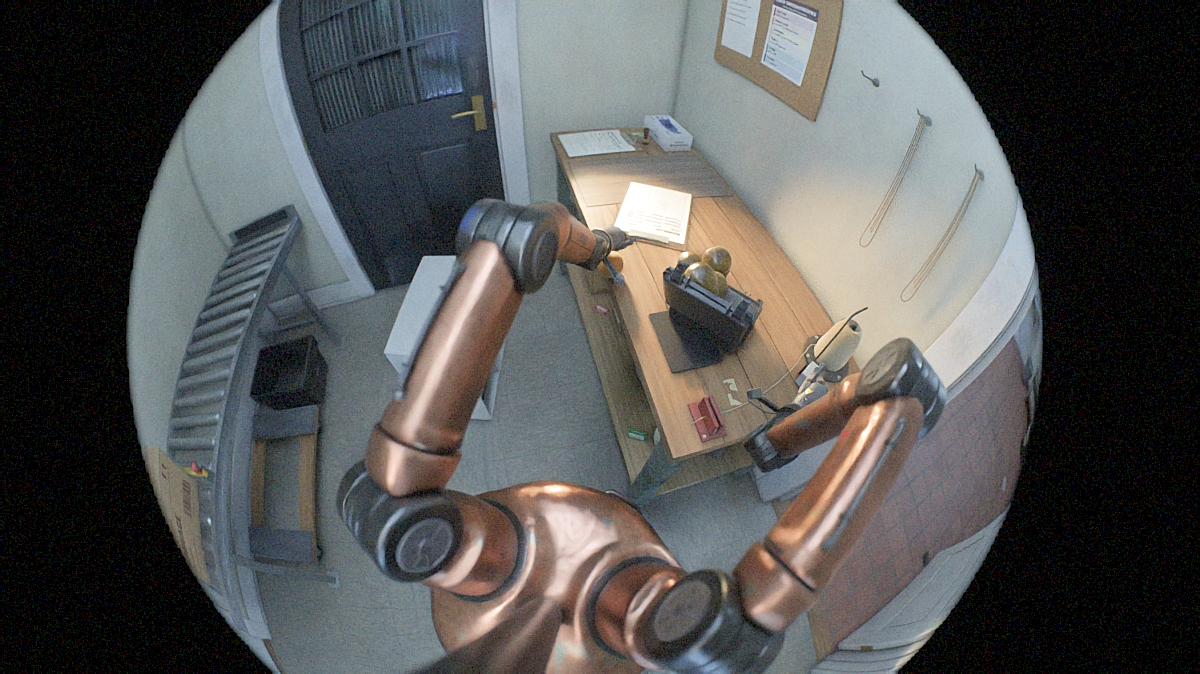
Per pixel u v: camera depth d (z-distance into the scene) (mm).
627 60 1345
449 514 325
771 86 900
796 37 697
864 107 608
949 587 593
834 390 419
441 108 1342
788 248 1089
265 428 1378
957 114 321
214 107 736
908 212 595
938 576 816
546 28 1158
